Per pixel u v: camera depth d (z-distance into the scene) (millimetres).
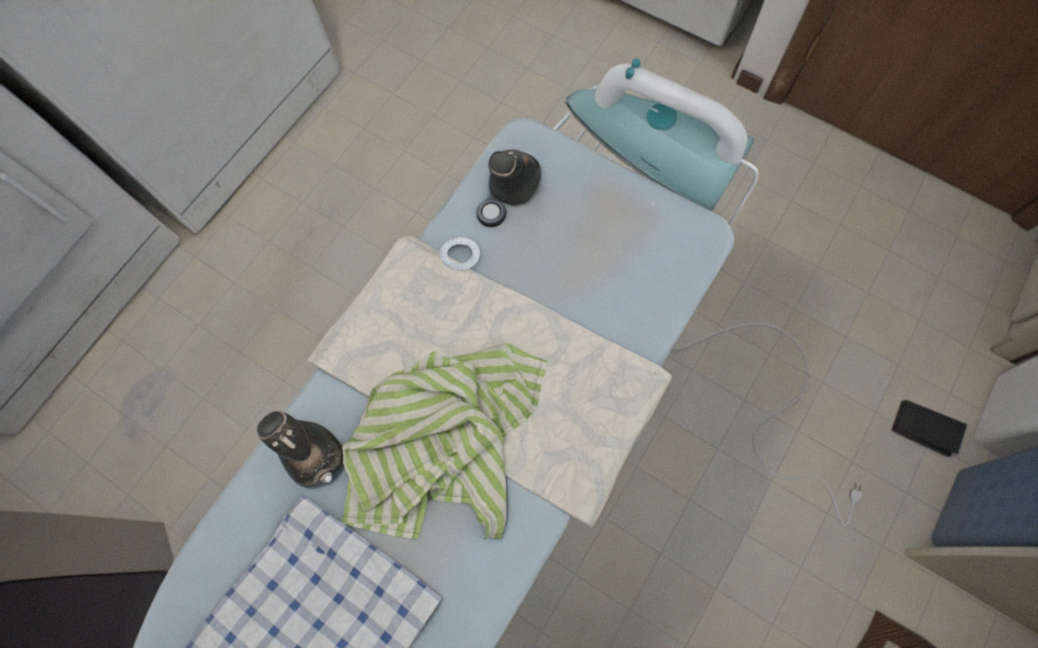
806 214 1921
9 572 1118
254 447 1728
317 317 1843
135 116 1517
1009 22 1455
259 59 1764
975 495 1522
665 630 1569
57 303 1632
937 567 1544
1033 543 1247
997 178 1818
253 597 764
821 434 1713
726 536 1635
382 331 874
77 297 1679
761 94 2059
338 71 2079
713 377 1767
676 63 2103
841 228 1904
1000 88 1593
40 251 1480
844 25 1696
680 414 1736
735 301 1837
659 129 911
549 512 797
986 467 1543
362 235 1924
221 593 773
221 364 1803
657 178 955
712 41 2021
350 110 2066
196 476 1706
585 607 1588
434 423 798
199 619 764
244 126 1848
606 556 1625
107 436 1743
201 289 1877
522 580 773
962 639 1546
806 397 1745
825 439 1709
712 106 841
